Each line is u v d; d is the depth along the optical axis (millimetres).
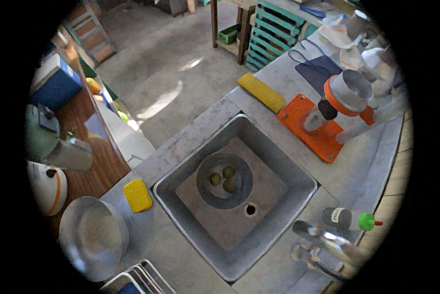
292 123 479
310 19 823
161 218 386
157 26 2267
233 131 613
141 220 382
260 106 523
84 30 1426
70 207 305
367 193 355
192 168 571
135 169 441
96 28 1486
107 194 408
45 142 412
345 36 738
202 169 574
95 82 1023
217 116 509
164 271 329
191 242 362
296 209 404
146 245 355
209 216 566
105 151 463
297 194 485
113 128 665
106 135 487
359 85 308
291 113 494
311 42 688
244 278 322
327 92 321
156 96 1644
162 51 1966
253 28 1268
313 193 406
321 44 686
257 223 551
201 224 553
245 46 1578
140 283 310
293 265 330
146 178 430
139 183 395
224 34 1835
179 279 321
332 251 94
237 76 1743
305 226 136
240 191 569
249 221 556
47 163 442
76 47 1481
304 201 403
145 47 2027
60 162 445
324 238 106
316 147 445
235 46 1800
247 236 520
